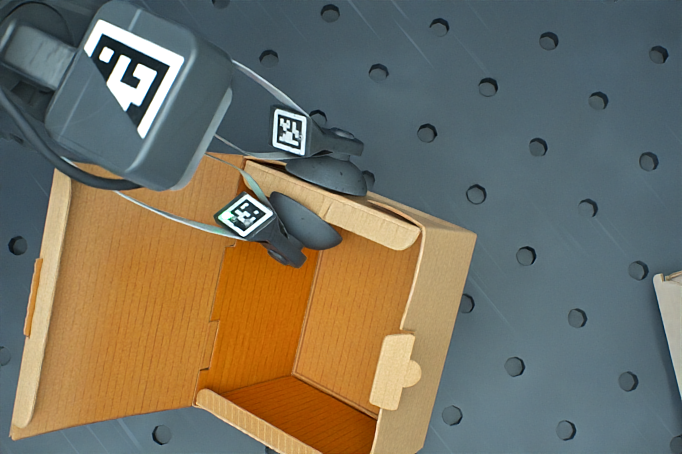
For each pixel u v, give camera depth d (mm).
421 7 849
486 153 837
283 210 591
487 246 829
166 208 599
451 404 817
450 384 818
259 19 848
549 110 840
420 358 599
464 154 837
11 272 828
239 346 658
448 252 587
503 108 840
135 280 601
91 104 423
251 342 663
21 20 438
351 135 599
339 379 668
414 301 572
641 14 848
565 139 838
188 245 616
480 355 820
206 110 424
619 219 831
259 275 651
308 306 679
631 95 841
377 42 846
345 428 642
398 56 845
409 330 578
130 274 598
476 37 846
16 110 414
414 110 840
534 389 818
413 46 846
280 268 659
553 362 820
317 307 675
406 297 638
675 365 788
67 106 428
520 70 843
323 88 842
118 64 422
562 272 827
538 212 832
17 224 831
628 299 825
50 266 551
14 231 831
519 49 845
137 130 412
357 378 660
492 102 841
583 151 837
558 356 820
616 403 817
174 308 623
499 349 821
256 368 671
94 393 606
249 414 623
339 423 646
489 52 845
